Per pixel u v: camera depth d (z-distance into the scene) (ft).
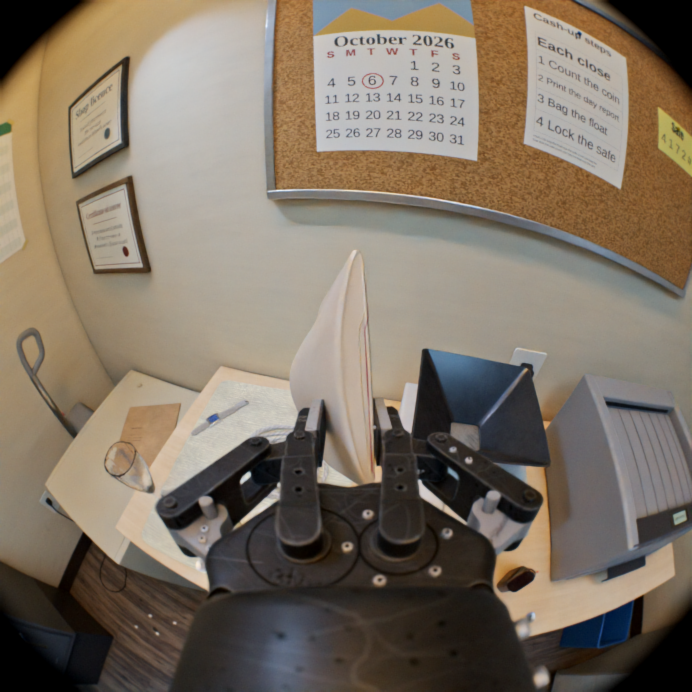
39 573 1.222
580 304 1.323
